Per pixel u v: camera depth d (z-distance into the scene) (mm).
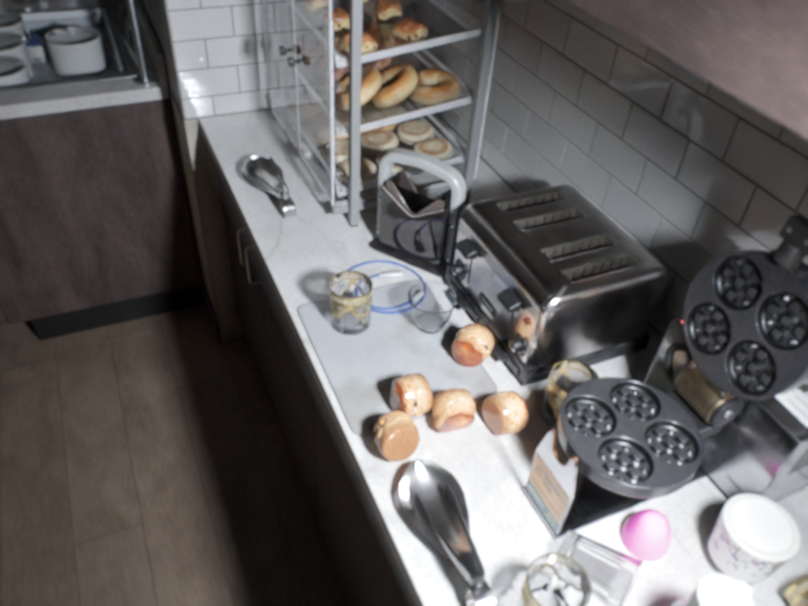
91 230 2201
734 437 993
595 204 1415
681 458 916
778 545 879
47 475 1980
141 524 1885
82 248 2228
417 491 1010
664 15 627
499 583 921
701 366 954
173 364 2339
